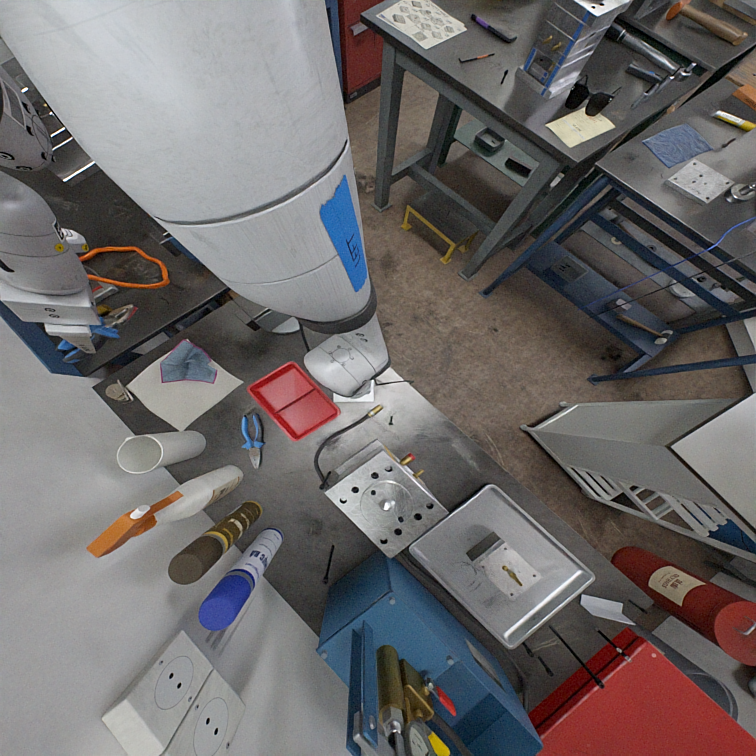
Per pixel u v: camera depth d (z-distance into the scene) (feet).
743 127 2.403
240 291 0.376
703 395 4.684
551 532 1.774
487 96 2.594
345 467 1.794
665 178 2.343
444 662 1.272
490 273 5.118
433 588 1.724
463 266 5.148
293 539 1.781
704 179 2.261
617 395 4.698
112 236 2.184
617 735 1.523
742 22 2.639
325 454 1.873
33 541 1.037
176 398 1.948
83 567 1.088
